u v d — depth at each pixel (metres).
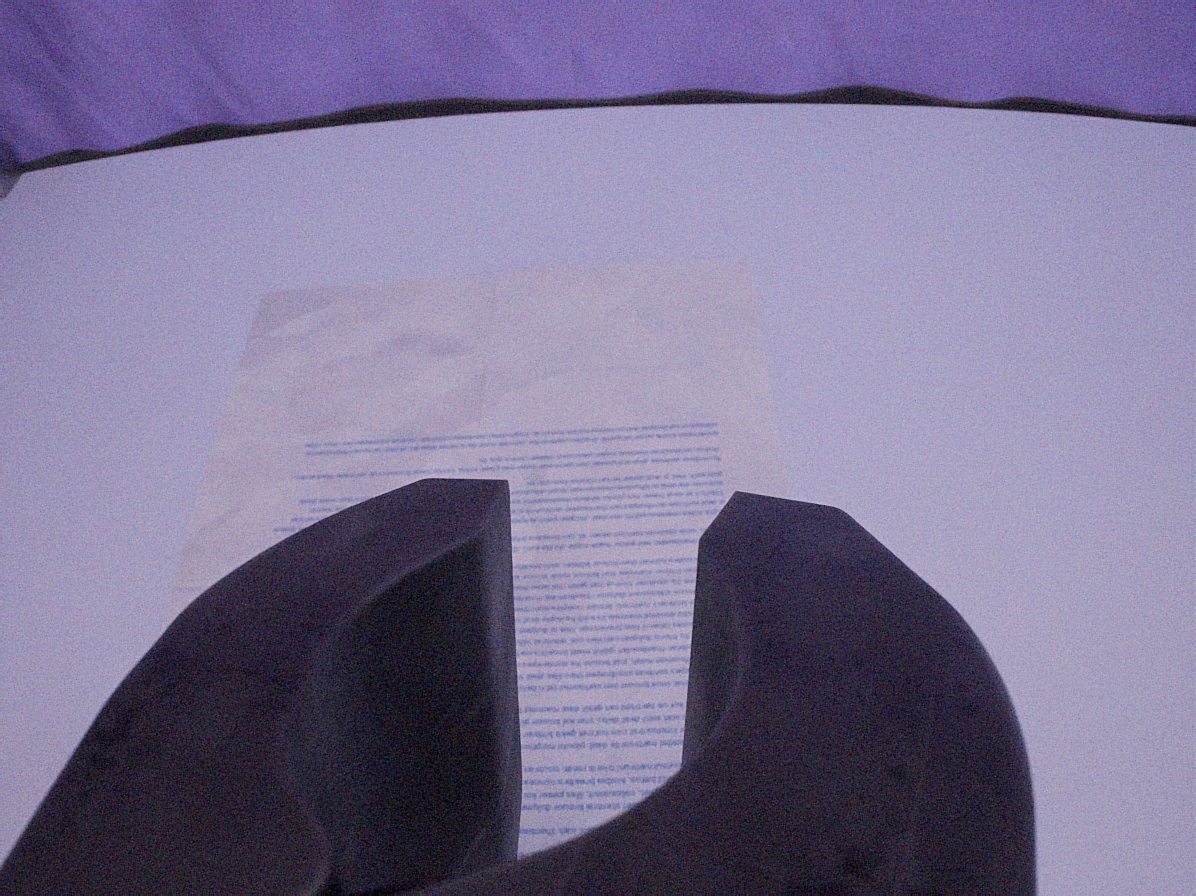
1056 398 0.465
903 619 0.086
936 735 0.068
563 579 0.419
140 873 0.052
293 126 0.785
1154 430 0.447
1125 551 0.404
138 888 0.051
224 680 0.071
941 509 0.428
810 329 0.506
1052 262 0.531
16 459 0.488
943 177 0.587
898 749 0.066
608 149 0.625
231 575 0.089
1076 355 0.483
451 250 0.568
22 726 0.381
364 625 0.085
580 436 0.469
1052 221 0.555
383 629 0.089
